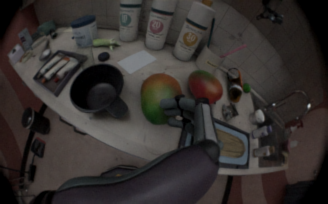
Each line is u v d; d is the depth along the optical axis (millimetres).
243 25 229
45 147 640
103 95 233
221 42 339
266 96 440
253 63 338
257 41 246
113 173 635
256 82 410
